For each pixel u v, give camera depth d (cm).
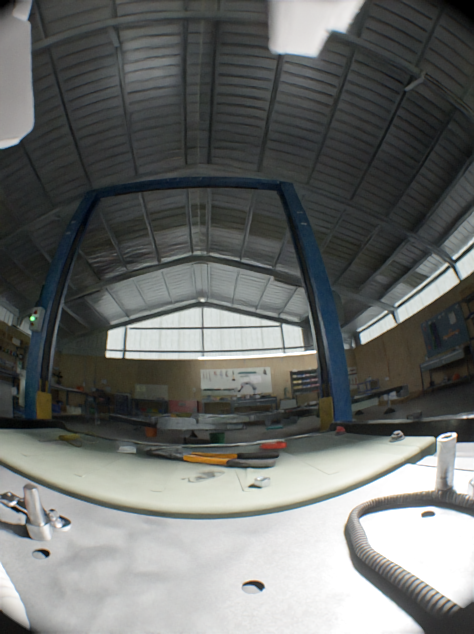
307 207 413.5
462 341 314.8
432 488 12.9
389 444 41.2
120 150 277.9
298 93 199.0
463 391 228.2
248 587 7.2
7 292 417.7
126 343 799.0
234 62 166.6
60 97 133.0
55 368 656.6
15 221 274.4
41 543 6.5
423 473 17.8
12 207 240.3
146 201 400.5
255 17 83.6
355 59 114.9
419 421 42.9
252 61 161.7
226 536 16.1
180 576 8.2
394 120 173.2
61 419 415.3
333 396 180.2
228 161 352.1
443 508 8.2
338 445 56.9
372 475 28.0
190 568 9.6
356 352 820.9
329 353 196.6
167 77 182.5
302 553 10.9
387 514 12.8
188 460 55.6
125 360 755.4
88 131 215.0
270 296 776.4
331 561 8.5
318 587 5.7
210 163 361.4
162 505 25.3
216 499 29.1
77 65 105.0
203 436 454.4
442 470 12.7
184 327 846.8
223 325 870.0
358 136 233.6
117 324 824.2
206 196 433.5
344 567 7.2
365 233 420.3
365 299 617.1
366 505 15.6
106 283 570.8
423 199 277.4
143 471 42.4
